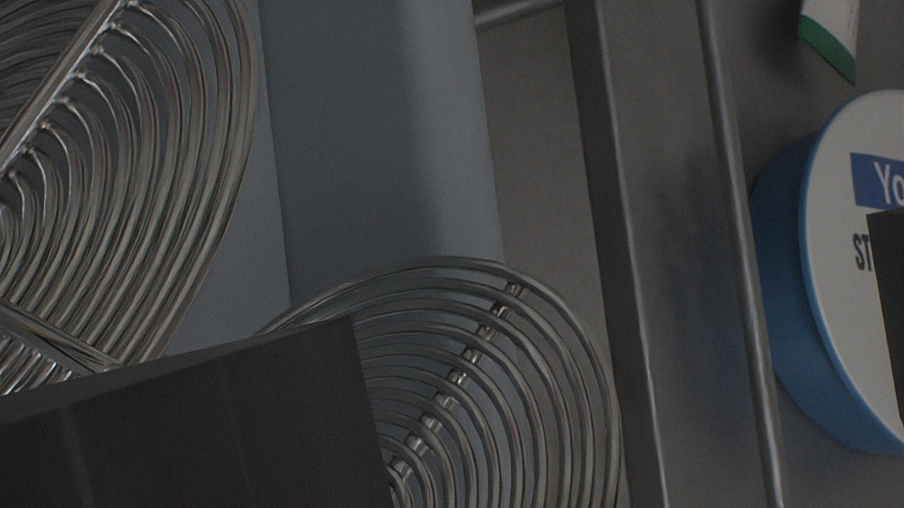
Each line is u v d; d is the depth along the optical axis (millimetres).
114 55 229
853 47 851
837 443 813
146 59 317
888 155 812
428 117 318
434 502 258
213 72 328
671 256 747
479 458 310
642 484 723
